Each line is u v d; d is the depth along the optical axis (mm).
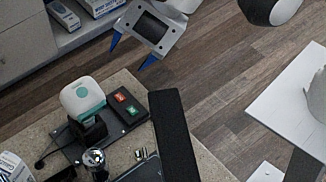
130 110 1157
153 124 733
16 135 1150
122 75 1264
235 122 2249
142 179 1057
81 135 1069
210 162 1081
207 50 2563
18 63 2306
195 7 709
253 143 2168
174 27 726
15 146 1129
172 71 2475
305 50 1279
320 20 2686
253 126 2229
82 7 2651
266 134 2197
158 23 718
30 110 2345
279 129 1115
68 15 2508
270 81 2404
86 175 1071
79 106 964
